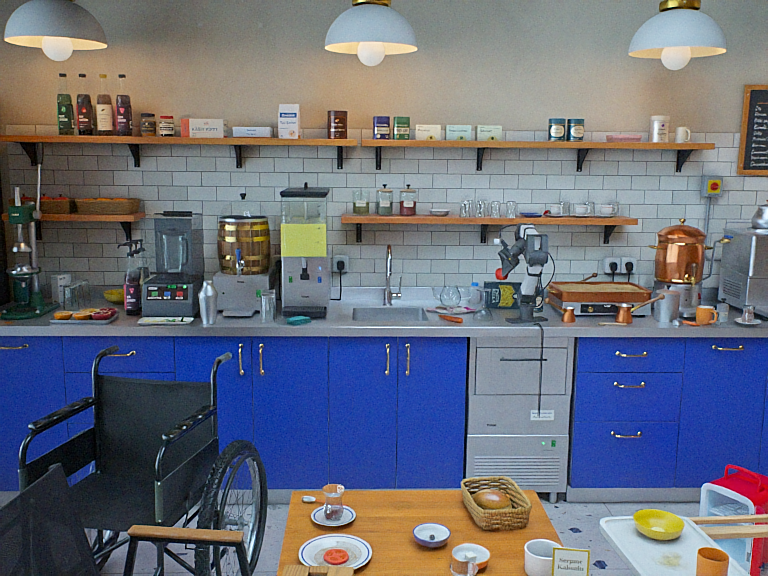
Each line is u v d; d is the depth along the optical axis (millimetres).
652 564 1761
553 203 4056
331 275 4078
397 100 3941
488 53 3915
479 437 3641
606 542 3373
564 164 4018
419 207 4031
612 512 3656
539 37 3910
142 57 3862
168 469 2915
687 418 3636
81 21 3306
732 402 3629
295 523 1949
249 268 3707
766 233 3762
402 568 1743
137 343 3483
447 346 3535
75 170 3941
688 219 4091
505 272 3697
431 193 4020
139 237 4010
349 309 3849
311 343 3511
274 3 3838
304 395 3553
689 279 3743
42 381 3499
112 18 3825
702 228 4102
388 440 3605
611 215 3963
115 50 3852
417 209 4033
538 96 3961
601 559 3231
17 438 3542
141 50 3856
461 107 3958
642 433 3641
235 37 3860
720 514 3221
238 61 3881
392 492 2133
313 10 3850
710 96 3991
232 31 3855
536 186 4033
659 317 3639
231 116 3927
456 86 3938
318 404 3562
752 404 3634
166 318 3538
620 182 4044
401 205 3899
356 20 3292
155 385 2880
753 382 3615
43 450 3556
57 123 3904
